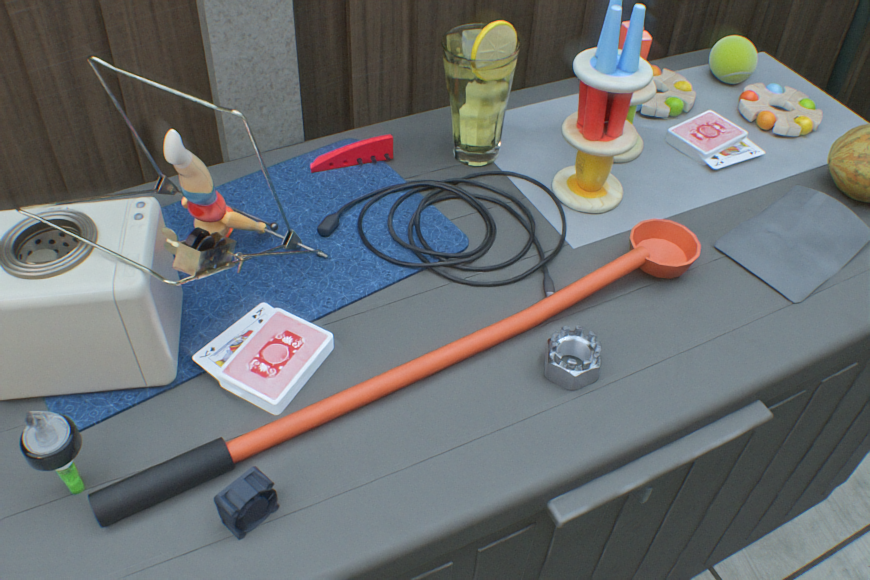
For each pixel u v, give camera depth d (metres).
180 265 0.597
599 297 0.753
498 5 1.031
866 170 0.825
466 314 0.731
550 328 0.722
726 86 1.053
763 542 1.198
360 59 0.991
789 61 1.407
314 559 0.554
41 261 0.571
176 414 0.639
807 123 0.956
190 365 0.672
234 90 0.900
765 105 0.985
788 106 1.000
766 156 0.935
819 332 0.729
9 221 0.611
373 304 0.735
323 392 0.661
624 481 0.637
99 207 0.626
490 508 0.592
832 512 1.238
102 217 0.618
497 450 0.626
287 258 0.771
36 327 0.573
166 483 0.567
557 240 0.809
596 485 0.634
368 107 1.049
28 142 0.860
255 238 0.791
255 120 0.941
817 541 1.200
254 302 0.727
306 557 0.555
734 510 0.991
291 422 0.614
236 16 0.839
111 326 0.586
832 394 0.849
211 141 0.982
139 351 0.610
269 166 0.883
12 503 0.571
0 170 0.859
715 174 0.903
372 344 0.701
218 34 0.844
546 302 0.713
